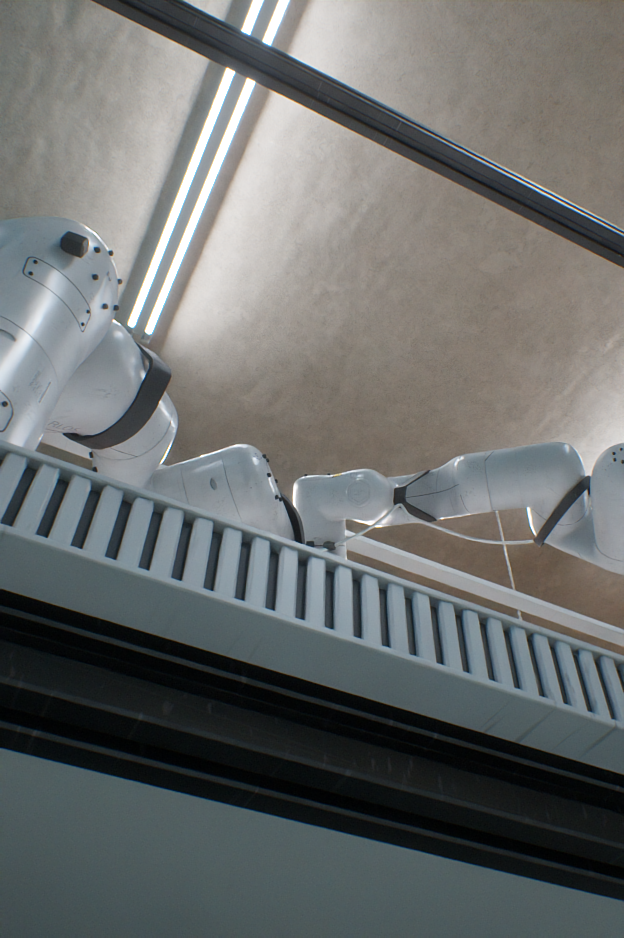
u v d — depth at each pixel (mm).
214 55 1009
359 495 1117
